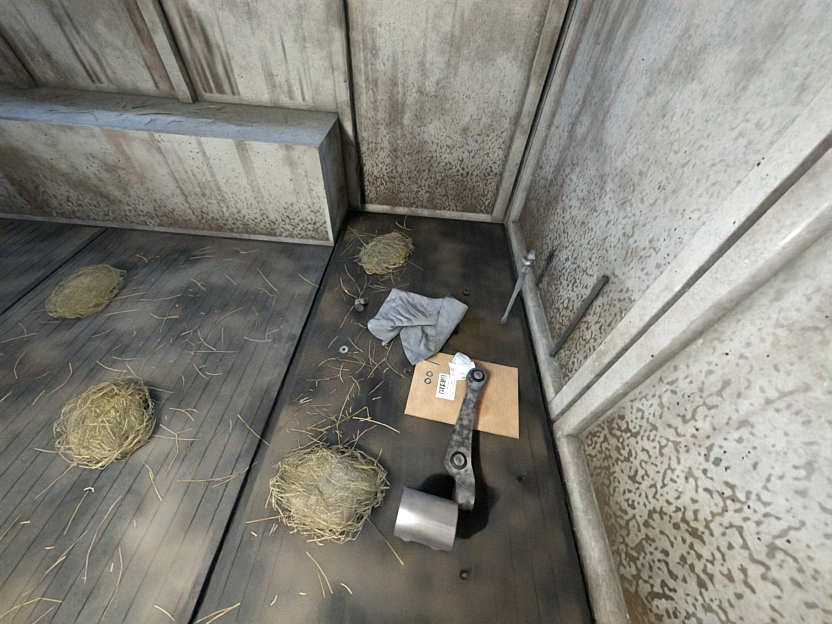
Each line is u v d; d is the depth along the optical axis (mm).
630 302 615
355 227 1361
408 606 581
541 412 849
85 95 1174
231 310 1017
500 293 1144
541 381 925
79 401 744
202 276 1110
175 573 591
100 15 1047
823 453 314
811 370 329
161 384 837
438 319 1023
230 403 814
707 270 441
